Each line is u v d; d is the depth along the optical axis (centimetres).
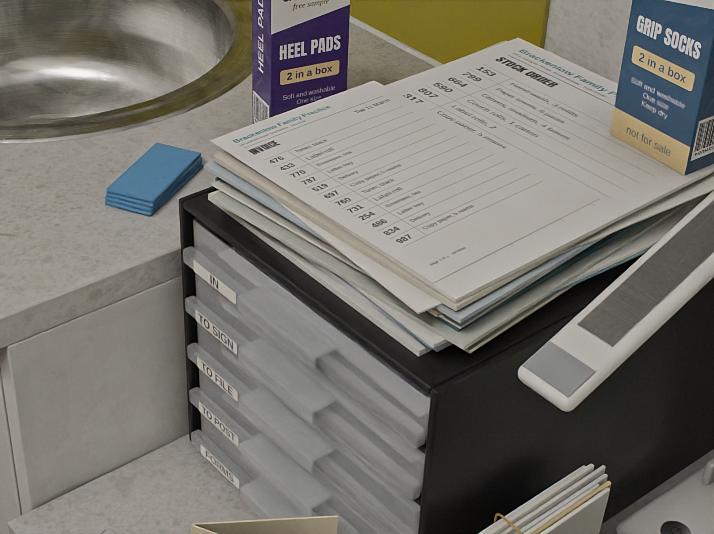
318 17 99.9
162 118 108.1
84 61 142.0
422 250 76.0
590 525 83.7
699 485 97.4
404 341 76.1
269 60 100.1
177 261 93.1
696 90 81.5
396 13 121.0
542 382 70.7
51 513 94.5
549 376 70.8
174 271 93.3
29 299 86.7
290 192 81.0
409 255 75.6
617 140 88.3
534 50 99.8
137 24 139.3
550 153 86.5
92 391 93.5
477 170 84.1
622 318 72.2
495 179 83.3
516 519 80.4
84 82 141.9
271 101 101.9
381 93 92.7
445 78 95.2
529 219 79.4
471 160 85.2
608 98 93.5
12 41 139.9
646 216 81.8
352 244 77.4
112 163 102.0
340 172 83.2
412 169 83.9
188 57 137.0
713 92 82.0
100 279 89.1
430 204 80.3
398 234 77.3
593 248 81.4
